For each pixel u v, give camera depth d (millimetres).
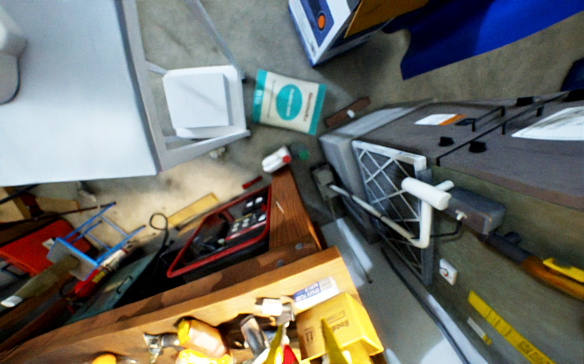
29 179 190
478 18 447
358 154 735
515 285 249
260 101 956
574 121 226
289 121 991
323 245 1140
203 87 688
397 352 557
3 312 975
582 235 154
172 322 362
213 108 727
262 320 375
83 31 133
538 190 176
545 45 918
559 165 181
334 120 1023
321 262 311
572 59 970
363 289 840
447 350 484
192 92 692
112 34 138
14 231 936
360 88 1012
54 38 132
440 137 378
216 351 333
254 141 1109
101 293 967
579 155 179
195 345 313
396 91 1029
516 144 251
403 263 850
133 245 1405
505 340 308
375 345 284
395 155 463
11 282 945
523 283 233
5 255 871
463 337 488
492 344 352
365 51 922
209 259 655
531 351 261
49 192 1128
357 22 459
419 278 692
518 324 266
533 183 182
